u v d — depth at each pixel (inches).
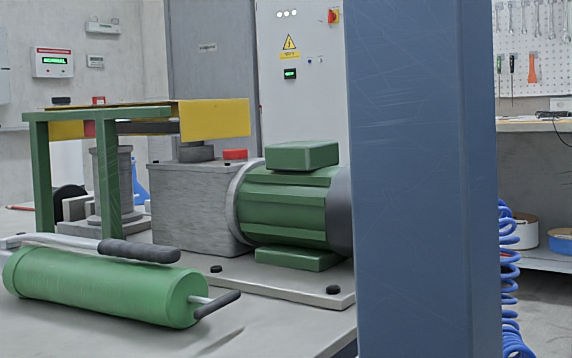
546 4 121.11
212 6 175.43
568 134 122.27
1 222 42.03
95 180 34.52
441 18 13.78
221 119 30.19
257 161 28.50
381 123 14.86
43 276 22.75
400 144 14.59
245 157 29.35
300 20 135.90
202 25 178.28
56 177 49.93
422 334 14.57
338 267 25.39
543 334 90.61
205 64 178.58
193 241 28.90
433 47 13.94
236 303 22.63
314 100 135.05
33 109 164.36
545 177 125.43
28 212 45.87
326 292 22.09
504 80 126.97
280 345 18.50
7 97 153.34
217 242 27.95
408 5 14.24
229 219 27.08
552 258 106.45
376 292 15.25
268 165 26.63
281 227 25.36
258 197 26.01
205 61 178.50
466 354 13.94
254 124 168.05
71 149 49.93
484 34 15.09
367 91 15.04
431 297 14.37
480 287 14.48
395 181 14.74
